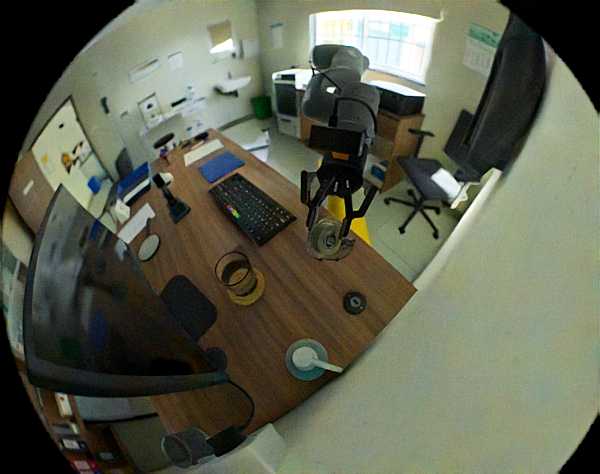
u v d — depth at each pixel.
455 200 1.029
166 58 0.972
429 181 1.120
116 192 1.222
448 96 0.896
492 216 0.259
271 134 2.327
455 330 0.120
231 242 0.537
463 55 0.523
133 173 0.780
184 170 0.750
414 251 1.405
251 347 0.403
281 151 2.070
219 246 0.531
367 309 0.445
